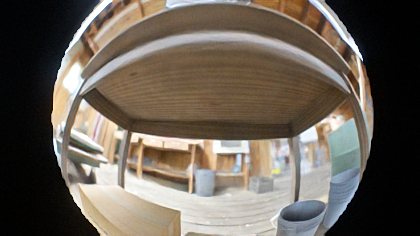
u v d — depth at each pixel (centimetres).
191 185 127.8
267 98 35.2
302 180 116.2
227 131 54.7
